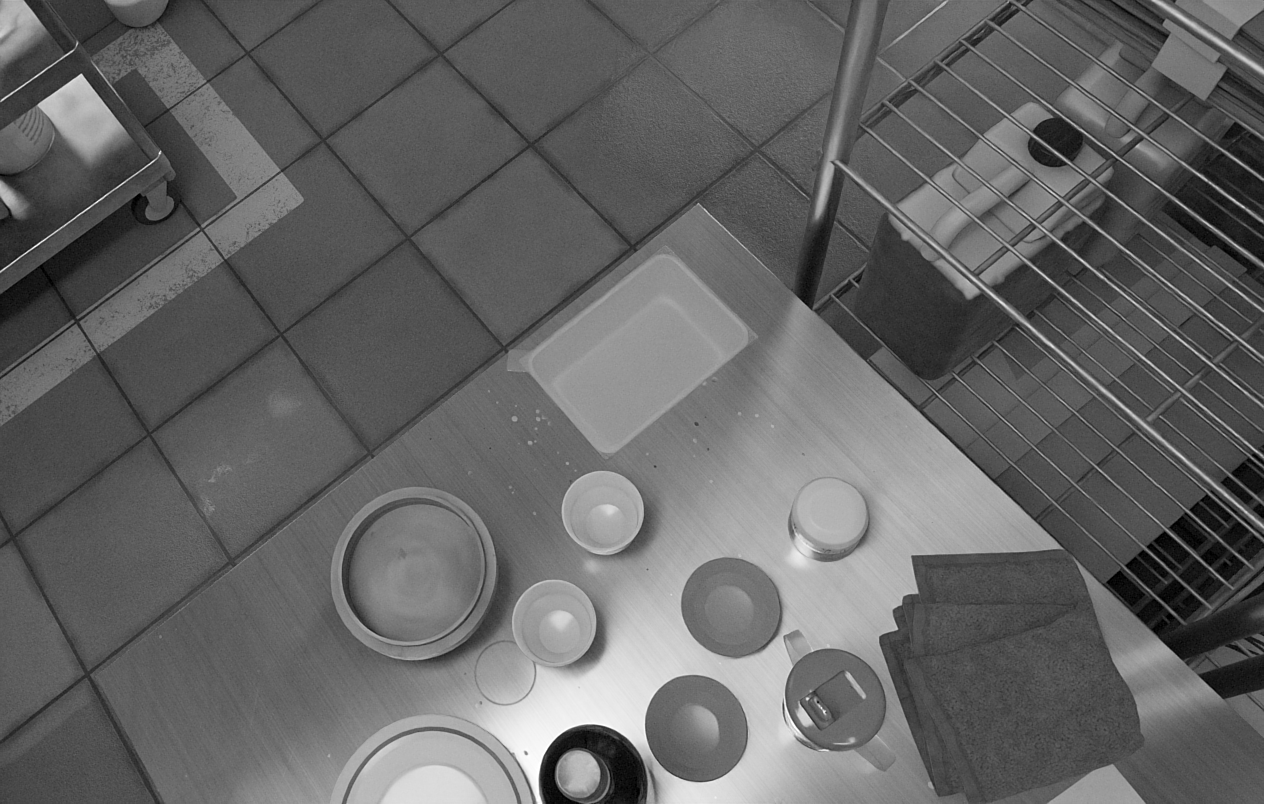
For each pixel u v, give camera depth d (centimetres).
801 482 101.3
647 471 104.2
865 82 84.7
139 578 194.0
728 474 102.8
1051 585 92.7
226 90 234.9
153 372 210.3
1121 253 125.4
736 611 97.4
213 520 196.0
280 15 240.7
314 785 98.0
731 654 94.4
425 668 100.4
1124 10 91.7
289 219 218.9
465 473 107.2
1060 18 207.2
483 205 212.5
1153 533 125.9
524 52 225.4
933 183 91.4
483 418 109.2
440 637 95.3
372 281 210.0
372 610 99.6
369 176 219.7
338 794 95.9
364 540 102.3
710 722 94.1
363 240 214.0
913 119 204.0
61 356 215.3
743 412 104.9
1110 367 134.1
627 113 215.3
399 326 205.1
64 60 177.4
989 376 136.6
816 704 81.8
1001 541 96.3
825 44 213.8
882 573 96.9
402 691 100.0
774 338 107.3
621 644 98.3
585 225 206.9
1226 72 87.2
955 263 88.6
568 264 204.3
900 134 203.2
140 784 179.7
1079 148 100.8
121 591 193.6
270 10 241.8
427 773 96.4
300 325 208.9
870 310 122.2
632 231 204.7
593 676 97.6
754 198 203.1
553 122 217.4
